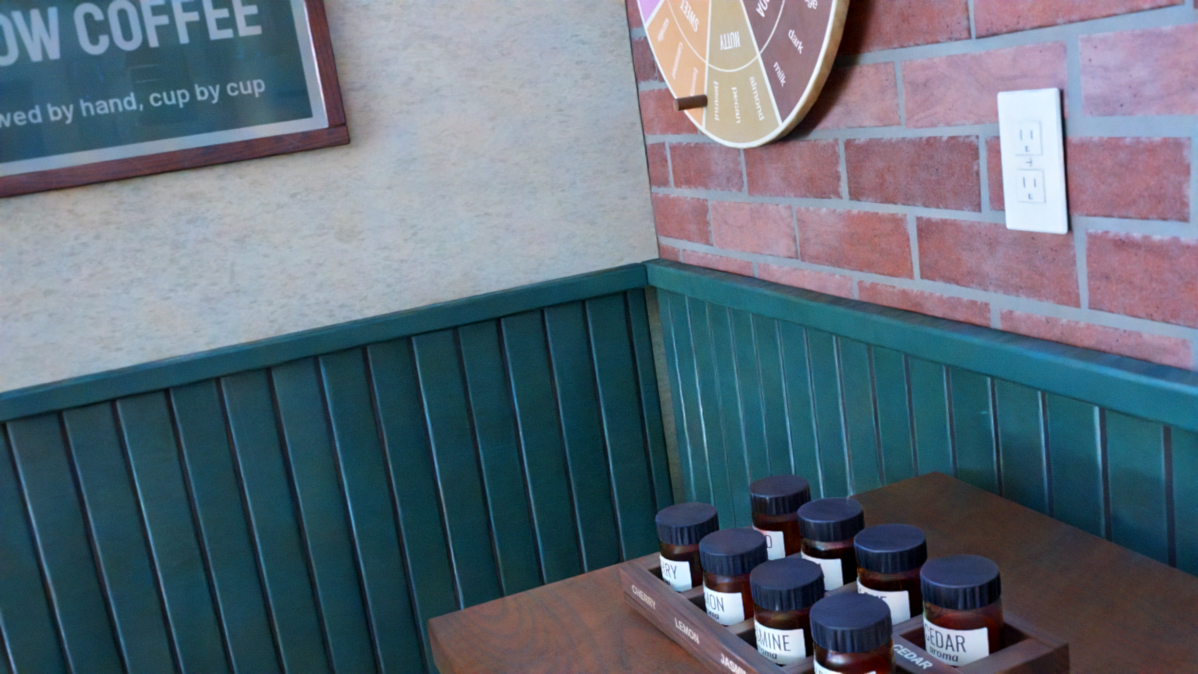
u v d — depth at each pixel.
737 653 0.756
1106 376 0.874
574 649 0.858
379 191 1.576
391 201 1.584
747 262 1.475
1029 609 0.817
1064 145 0.915
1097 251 0.905
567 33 1.634
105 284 1.473
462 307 1.606
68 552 1.495
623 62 1.670
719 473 1.665
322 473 1.596
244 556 1.576
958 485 1.060
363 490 1.619
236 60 1.473
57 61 1.403
